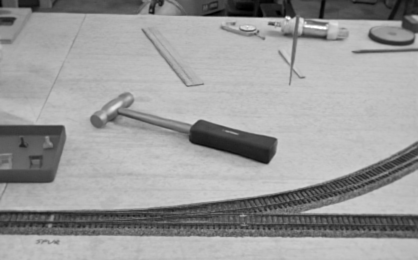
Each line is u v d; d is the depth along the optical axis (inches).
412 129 35.52
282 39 48.63
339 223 26.78
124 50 45.32
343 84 41.03
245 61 44.16
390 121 36.34
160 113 36.28
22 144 31.79
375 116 36.87
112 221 26.31
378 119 36.53
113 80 40.36
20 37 47.06
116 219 26.61
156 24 50.91
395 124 36.02
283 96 39.00
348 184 29.72
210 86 40.02
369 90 40.29
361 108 37.80
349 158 32.31
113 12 183.22
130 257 24.69
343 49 47.05
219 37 48.56
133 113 34.64
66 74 40.99
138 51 45.23
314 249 25.53
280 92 39.54
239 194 28.97
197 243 25.62
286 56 44.88
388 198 29.08
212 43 47.28
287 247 25.58
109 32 48.76
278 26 49.21
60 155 31.15
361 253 25.40
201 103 37.69
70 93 38.35
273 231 26.23
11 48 44.92
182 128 33.35
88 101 37.41
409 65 44.52
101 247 25.19
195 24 51.25
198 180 29.93
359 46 47.77
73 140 33.05
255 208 27.52
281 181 30.10
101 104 37.10
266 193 29.12
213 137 32.19
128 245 25.36
